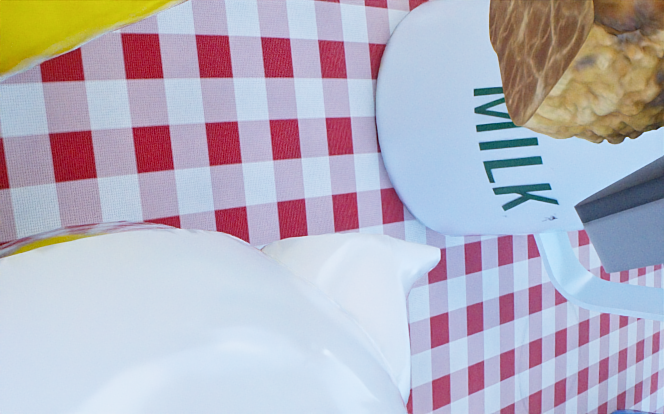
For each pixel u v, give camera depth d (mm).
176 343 117
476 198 252
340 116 256
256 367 118
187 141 221
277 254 153
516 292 337
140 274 125
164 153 217
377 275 150
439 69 240
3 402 116
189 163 222
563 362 374
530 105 63
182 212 224
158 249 130
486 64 228
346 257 149
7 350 119
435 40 243
